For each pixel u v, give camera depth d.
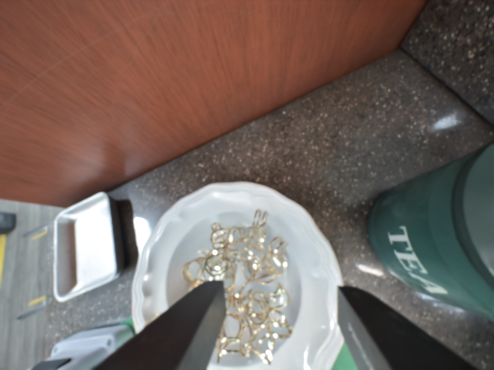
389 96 0.178
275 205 0.133
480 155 0.076
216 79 0.147
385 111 0.175
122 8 0.092
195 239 0.162
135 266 0.187
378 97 0.180
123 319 0.173
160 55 0.117
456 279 0.081
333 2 0.128
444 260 0.083
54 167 0.164
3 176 0.153
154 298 0.139
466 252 0.071
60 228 0.206
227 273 0.154
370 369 0.056
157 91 0.137
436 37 0.159
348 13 0.139
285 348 0.113
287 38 0.138
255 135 0.200
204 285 0.091
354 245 0.148
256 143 0.197
